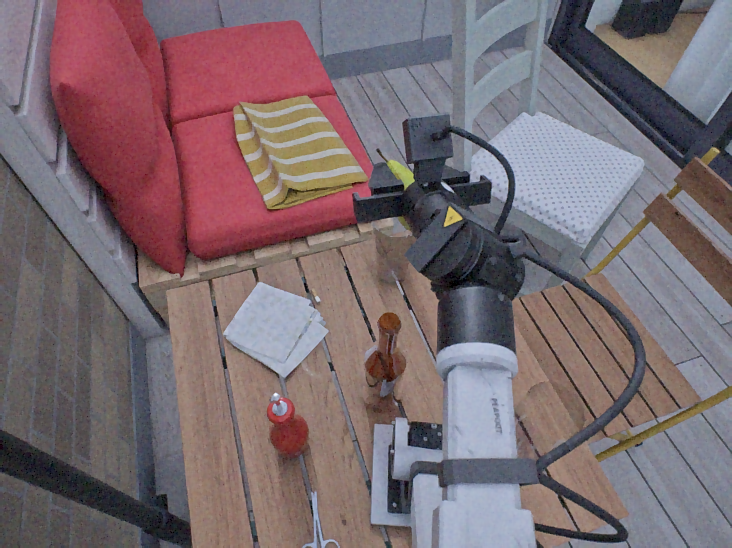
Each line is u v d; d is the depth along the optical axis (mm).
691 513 1284
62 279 1085
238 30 1969
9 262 878
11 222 923
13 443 529
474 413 307
